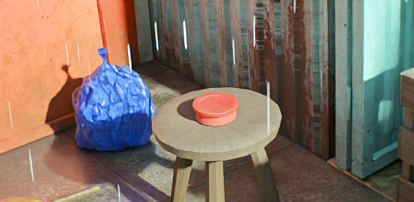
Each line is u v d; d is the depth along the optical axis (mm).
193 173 2690
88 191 2613
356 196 2550
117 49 3205
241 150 2221
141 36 3247
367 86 2476
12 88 2819
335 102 2651
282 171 2674
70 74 2916
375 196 2545
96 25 2920
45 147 2851
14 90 2824
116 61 3219
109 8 3132
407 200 2408
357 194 2558
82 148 2835
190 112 2364
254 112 2346
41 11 2803
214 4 2926
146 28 3248
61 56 2882
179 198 2516
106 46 2940
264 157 2429
